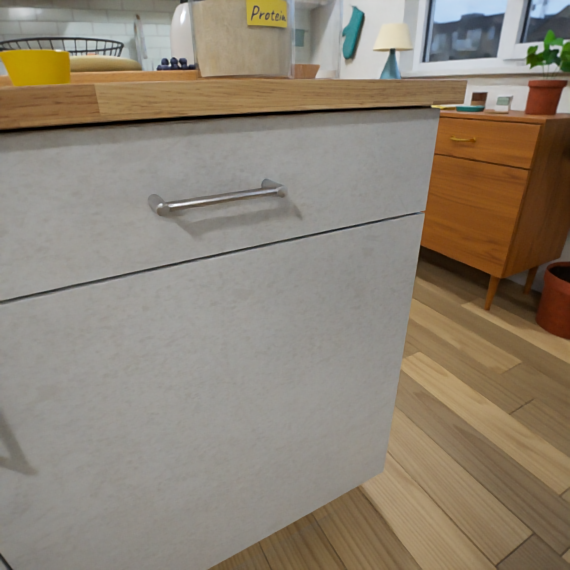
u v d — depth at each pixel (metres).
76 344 0.404
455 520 0.867
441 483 0.952
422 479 0.963
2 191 0.318
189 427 0.530
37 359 0.391
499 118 1.373
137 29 2.386
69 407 0.430
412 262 0.617
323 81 0.397
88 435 0.457
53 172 0.331
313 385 0.622
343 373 0.648
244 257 0.461
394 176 0.524
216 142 0.390
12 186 0.321
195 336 0.474
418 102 0.467
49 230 0.348
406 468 0.993
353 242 0.537
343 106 0.420
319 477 0.747
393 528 0.856
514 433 1.083
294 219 0.474
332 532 0.852
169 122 0.361
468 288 1.872
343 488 0.813
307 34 2.914
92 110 0.310
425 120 0.510
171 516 0.587
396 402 1.205
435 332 1.543
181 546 0.630
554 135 1.299
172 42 0.745
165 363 0.469
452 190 1.614
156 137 0.360
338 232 0.516
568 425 1.101
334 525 0.866
